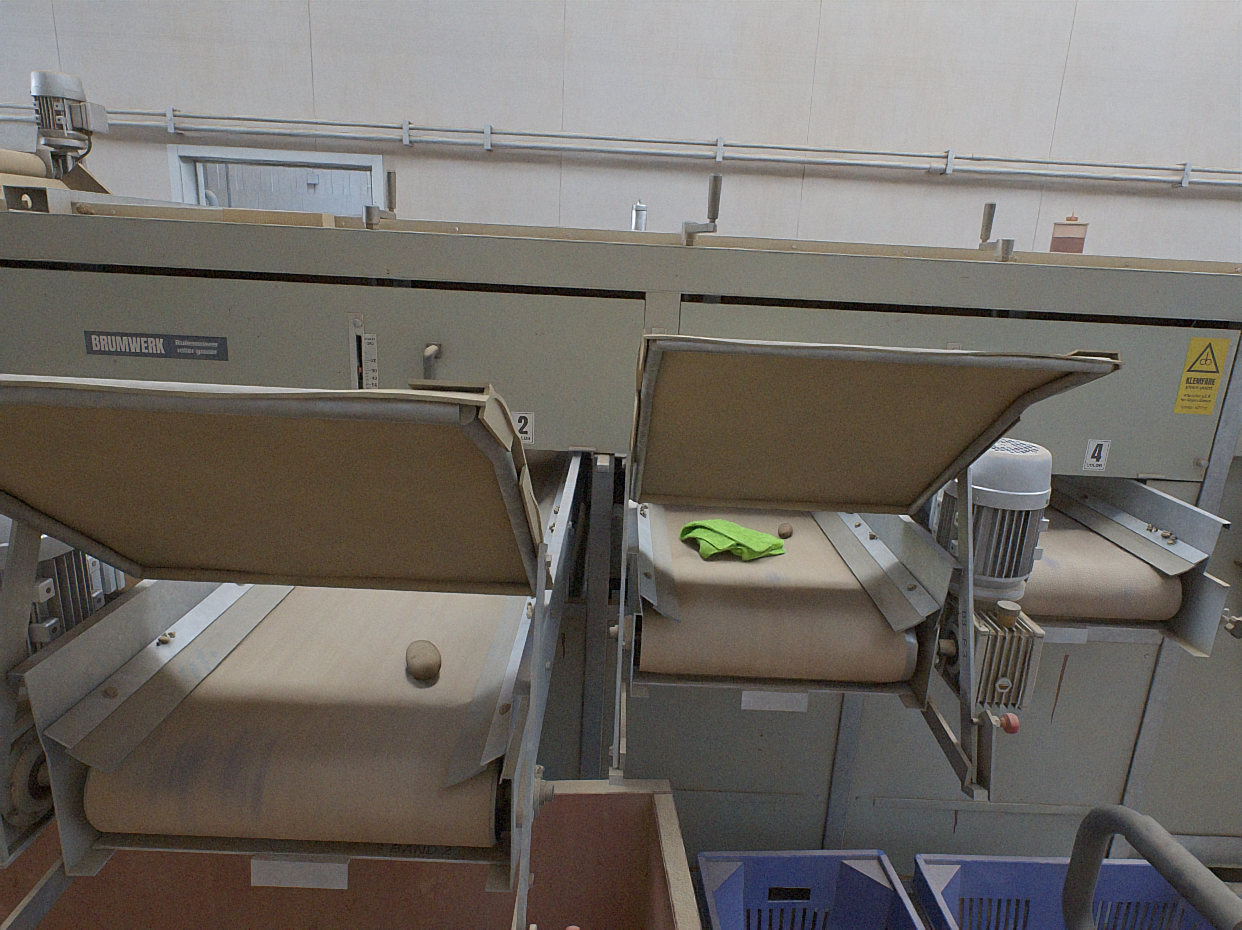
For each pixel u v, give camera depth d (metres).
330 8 3.639
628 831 1.274
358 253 1.597
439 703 0.977
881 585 1.363
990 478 1.236
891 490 1.325
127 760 0.862
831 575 1.442
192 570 0.971
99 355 1.653
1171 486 1.745
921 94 3.743
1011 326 1.642
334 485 0.684
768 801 1.956
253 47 3.682
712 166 3.826
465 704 0.978
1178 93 3.745
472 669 1.059
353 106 3.750
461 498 0.704
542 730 1.906
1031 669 1.247
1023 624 1.258
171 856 1.208
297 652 1.080
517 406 1.684
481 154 3.809
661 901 1.136
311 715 0.939
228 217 1.767
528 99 3.744
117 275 1.609
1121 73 3.721
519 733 0.904
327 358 1.656
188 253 1.596
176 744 0.878
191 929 1.236
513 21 3.655
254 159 3.810
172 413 0.535
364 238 1.590
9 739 0.794
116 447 0.618
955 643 1.306
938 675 1.869
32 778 0.885
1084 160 3.774
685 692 1.879
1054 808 1.963
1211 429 1.702
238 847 0.904
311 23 3.655
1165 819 2.080
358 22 3.655
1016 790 1.955
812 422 1.087
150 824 0.858
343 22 3.655
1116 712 1.897
